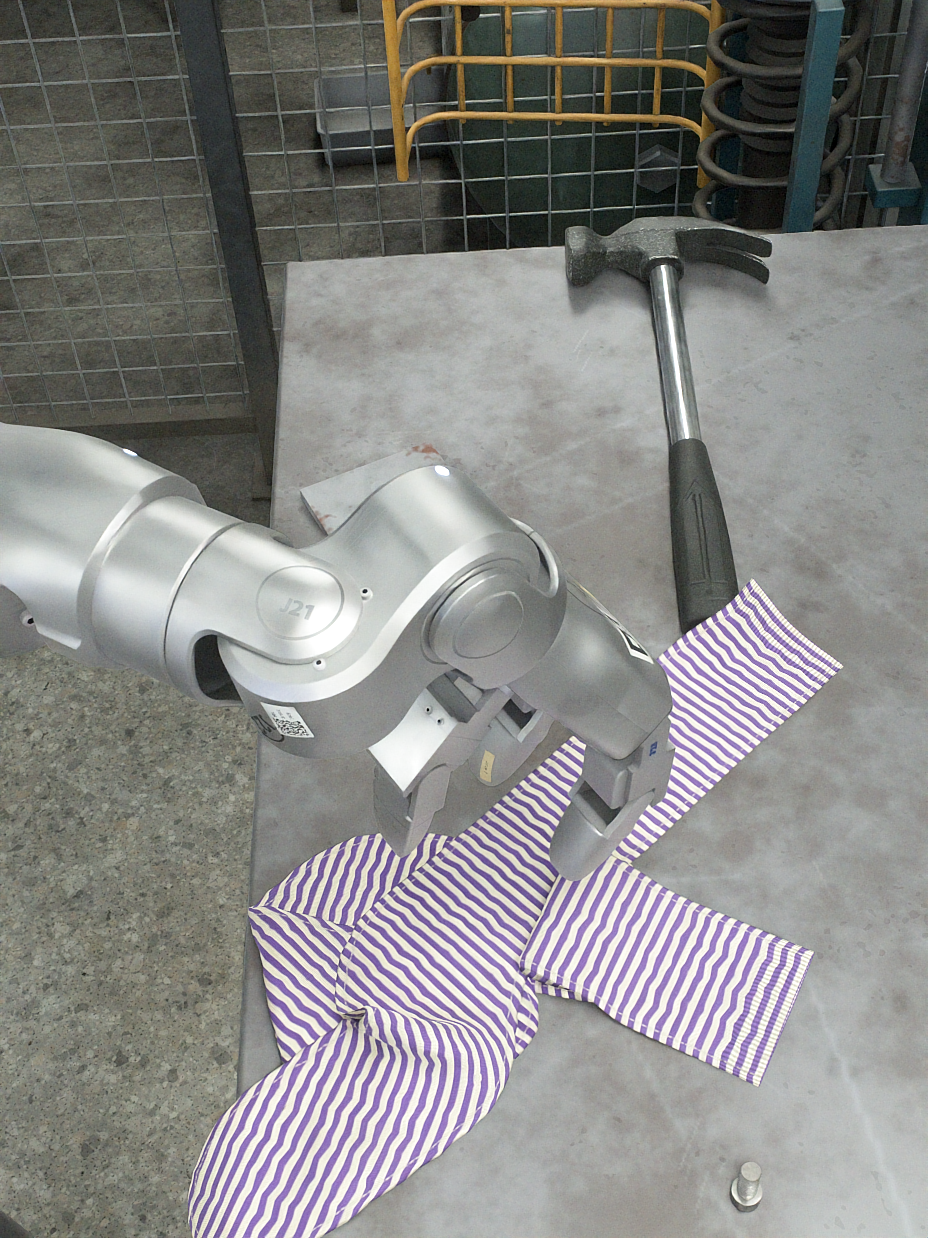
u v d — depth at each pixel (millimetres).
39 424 2090
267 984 676
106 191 2659
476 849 725
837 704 776
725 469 886
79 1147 1581
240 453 2230
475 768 678
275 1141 641
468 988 679
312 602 475
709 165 1365
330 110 1774
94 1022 1669
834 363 941
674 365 911
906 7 2040
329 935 695
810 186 1215
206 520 504
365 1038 660
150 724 1923
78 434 531
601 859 643
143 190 2657
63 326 2430
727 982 679
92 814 1840
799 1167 629
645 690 564
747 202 1401
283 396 941
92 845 1812
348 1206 623
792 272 999
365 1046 661
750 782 748
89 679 1972
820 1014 671
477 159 1980
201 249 2545
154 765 1882
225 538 495
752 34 1290
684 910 703
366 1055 661
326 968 685
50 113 1760
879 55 2177
